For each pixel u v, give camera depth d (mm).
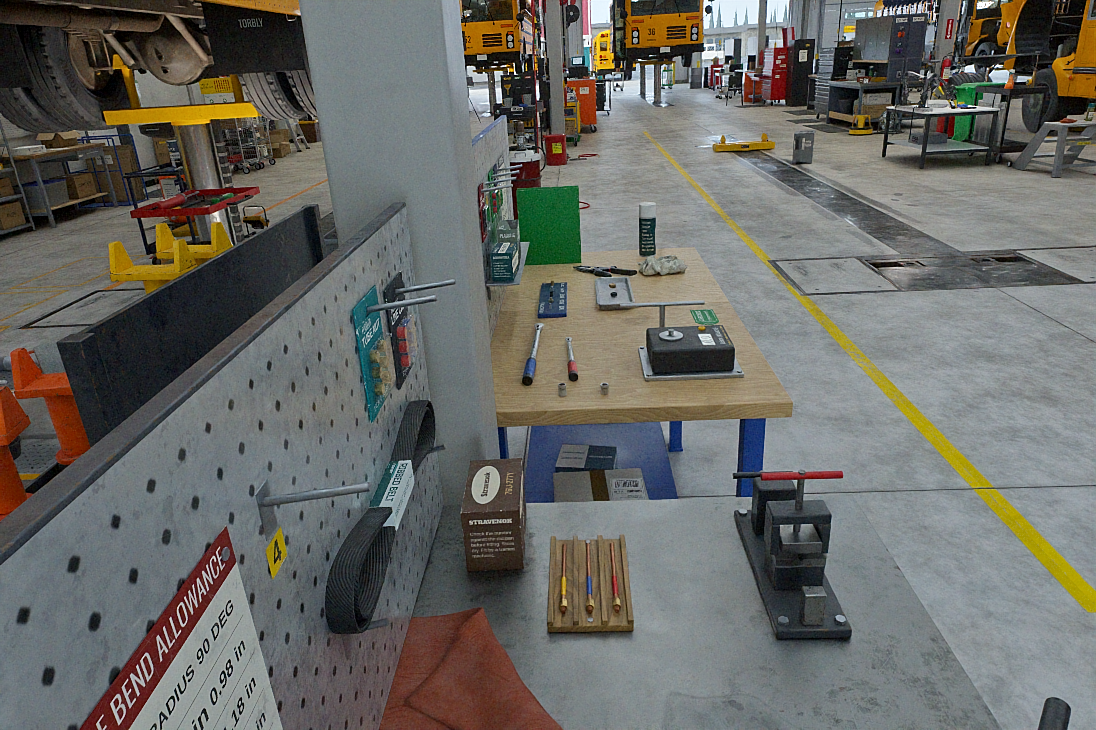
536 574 1155
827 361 4119
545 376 1873
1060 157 8699
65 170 10538
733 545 1194
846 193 8614
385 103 1172
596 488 2266
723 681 939
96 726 391
